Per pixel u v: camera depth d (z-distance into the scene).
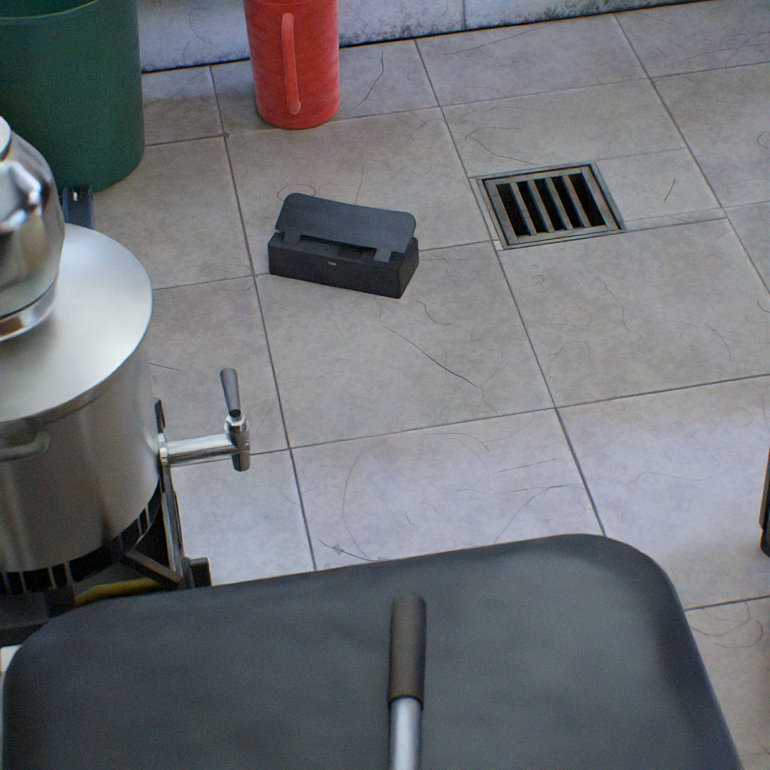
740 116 2.248
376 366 1.912
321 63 2.206
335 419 1.851
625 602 0.997
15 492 1.158
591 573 1.014
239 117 2.289
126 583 1.372
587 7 2.441
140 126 2.187
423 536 1.720
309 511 1.752
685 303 1.972
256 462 1.807
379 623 0.992
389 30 2.407
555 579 1.012
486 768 0.915
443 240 2.076
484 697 0.950
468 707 0.945
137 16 2.118
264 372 1.911
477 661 0.968
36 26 1.986
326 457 1.808
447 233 2.086
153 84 2.357
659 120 2.248
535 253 2.051
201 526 1.742
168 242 2.093
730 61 2.347
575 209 2.121
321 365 1.916
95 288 1.185
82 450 1.160
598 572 1.015
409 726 0.916
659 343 1.923
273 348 1.941
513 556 1.029
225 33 2.364
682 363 1.897
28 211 1.089
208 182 2.183
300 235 2.018
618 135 2.227
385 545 1.713
